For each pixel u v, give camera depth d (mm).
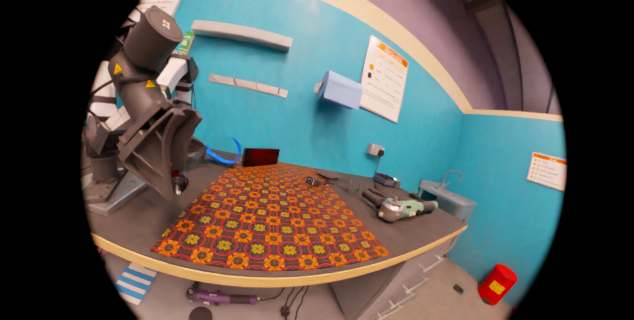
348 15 739
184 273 116
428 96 1164
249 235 226
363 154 1060
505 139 955
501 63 1737
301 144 890
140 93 81
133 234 101
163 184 117
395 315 654
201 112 640
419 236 356
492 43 1473
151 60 75
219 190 334
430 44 1029
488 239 951
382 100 986
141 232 114
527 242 527
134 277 260
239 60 636
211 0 436
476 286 788
